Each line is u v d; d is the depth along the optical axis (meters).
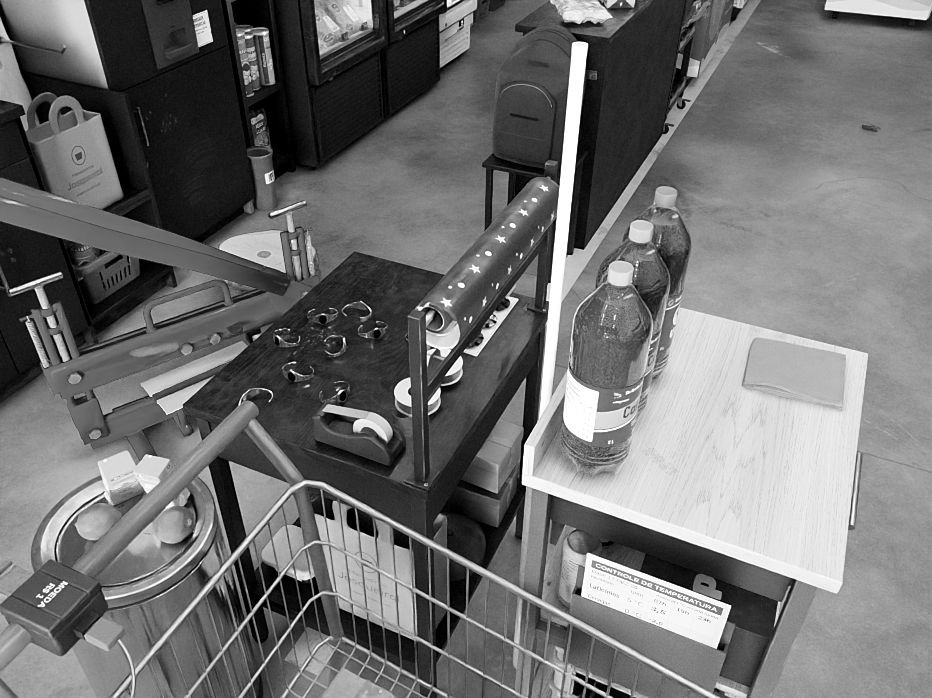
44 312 2.090
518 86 2.809
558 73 2.797
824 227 3.536
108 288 2.882
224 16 3.260
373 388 1.508
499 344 1.619
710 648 1.216
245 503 2.265
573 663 1.392
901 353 2.834
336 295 1.752
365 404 1.473
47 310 2.089
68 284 2.649
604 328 1.018
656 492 1.164
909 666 1.900
